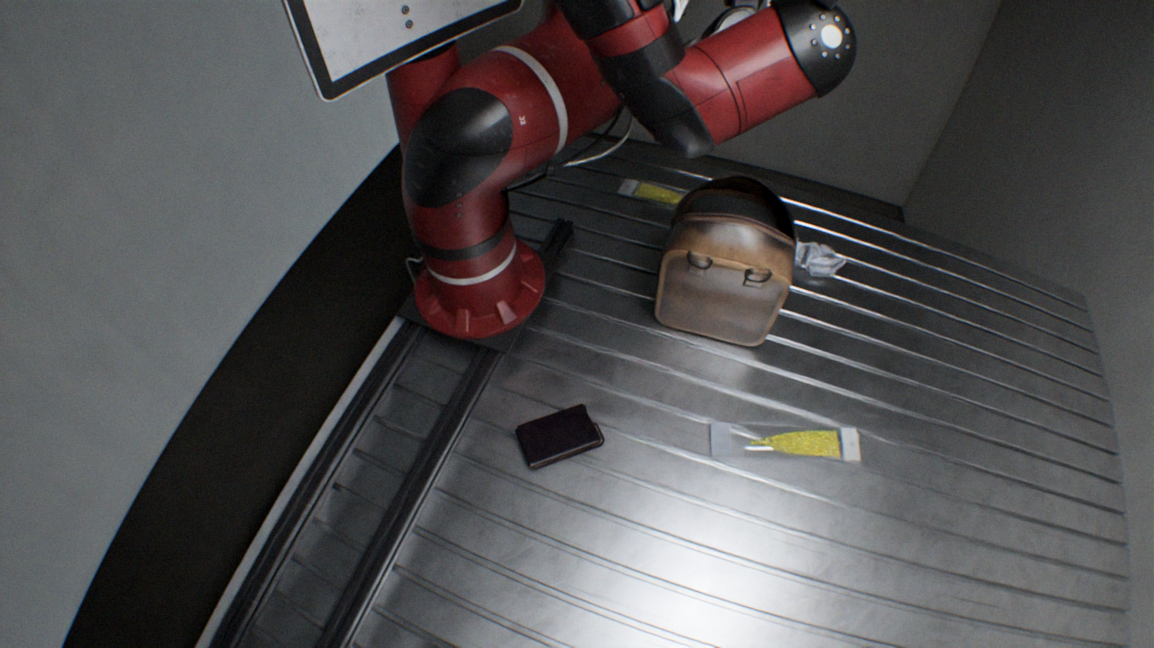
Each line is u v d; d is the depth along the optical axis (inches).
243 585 20.50
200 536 56.40
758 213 25.57
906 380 27.10
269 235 78.08
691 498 24.44
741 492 23.98
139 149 49.95
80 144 41.59
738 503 23.66
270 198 75.88
